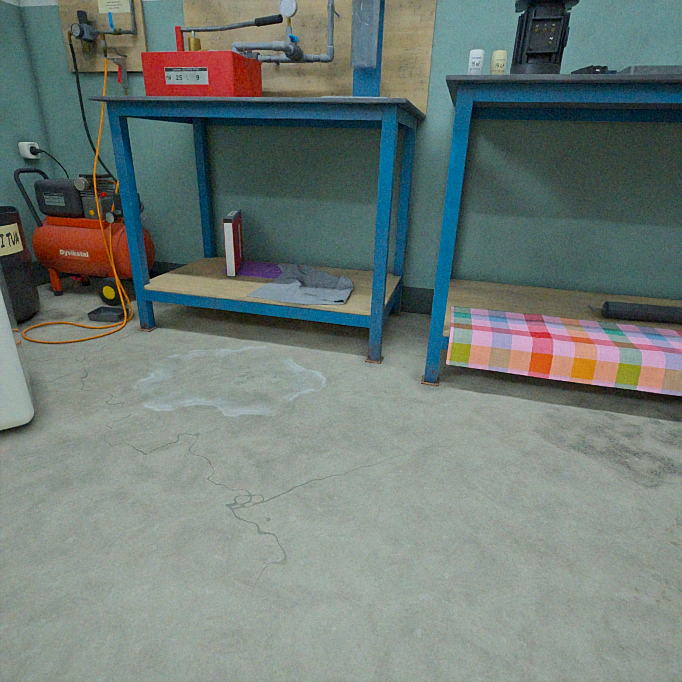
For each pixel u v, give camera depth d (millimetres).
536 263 1820
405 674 626
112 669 620
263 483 972
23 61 2012
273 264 2027
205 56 1467
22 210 2096
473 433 1170
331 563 790
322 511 902
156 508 896
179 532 842
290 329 1800
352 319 1506
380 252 1398
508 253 1833
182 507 900
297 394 1327
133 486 951
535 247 1799
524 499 952
